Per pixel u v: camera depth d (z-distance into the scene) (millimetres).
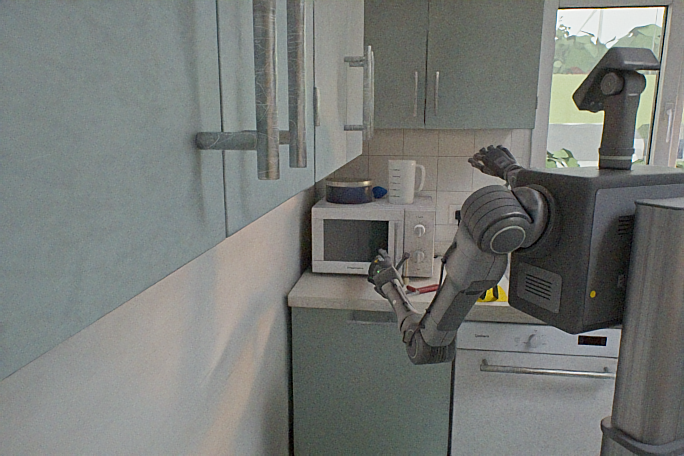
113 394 760
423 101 1859
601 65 992
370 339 1800
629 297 915
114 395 763
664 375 881
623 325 934
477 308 1687
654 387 890
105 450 744
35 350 159
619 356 948
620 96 989
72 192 174
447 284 1087
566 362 1713
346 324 1801
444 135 2192
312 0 570
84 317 183
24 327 154
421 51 1826
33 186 156
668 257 846
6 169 146
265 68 259
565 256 940
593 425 1745
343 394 1856
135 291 217
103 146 191
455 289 1066
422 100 1858
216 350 1169
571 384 1726
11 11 146
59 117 167
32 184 156
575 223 914
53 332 167
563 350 1702
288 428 1929
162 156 237
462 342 1742
